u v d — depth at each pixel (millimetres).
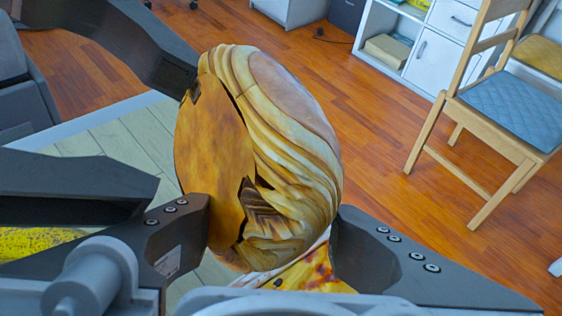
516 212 1601
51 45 2054
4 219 115
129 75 1947
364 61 2326
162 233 125
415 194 1605
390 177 1658
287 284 305
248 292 70
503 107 1300
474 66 1836
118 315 81
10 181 101
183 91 182
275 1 2404
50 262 95
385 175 1663
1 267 90
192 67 171
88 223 129
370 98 2058
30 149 420
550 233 1542
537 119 1272
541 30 1889
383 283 126
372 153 1752
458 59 1882
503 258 1428
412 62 2086
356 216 153
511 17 1620
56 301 71
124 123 466
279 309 60
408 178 1667
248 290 71
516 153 1242
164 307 94
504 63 1503
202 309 69
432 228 1489
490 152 1860
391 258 122
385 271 125
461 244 1451
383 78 2216
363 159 1717
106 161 120
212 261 352
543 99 1370
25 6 154
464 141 1896
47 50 2017
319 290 306
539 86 1615
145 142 448
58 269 92
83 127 454
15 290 84
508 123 1252
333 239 160
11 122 1366
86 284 71
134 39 171
